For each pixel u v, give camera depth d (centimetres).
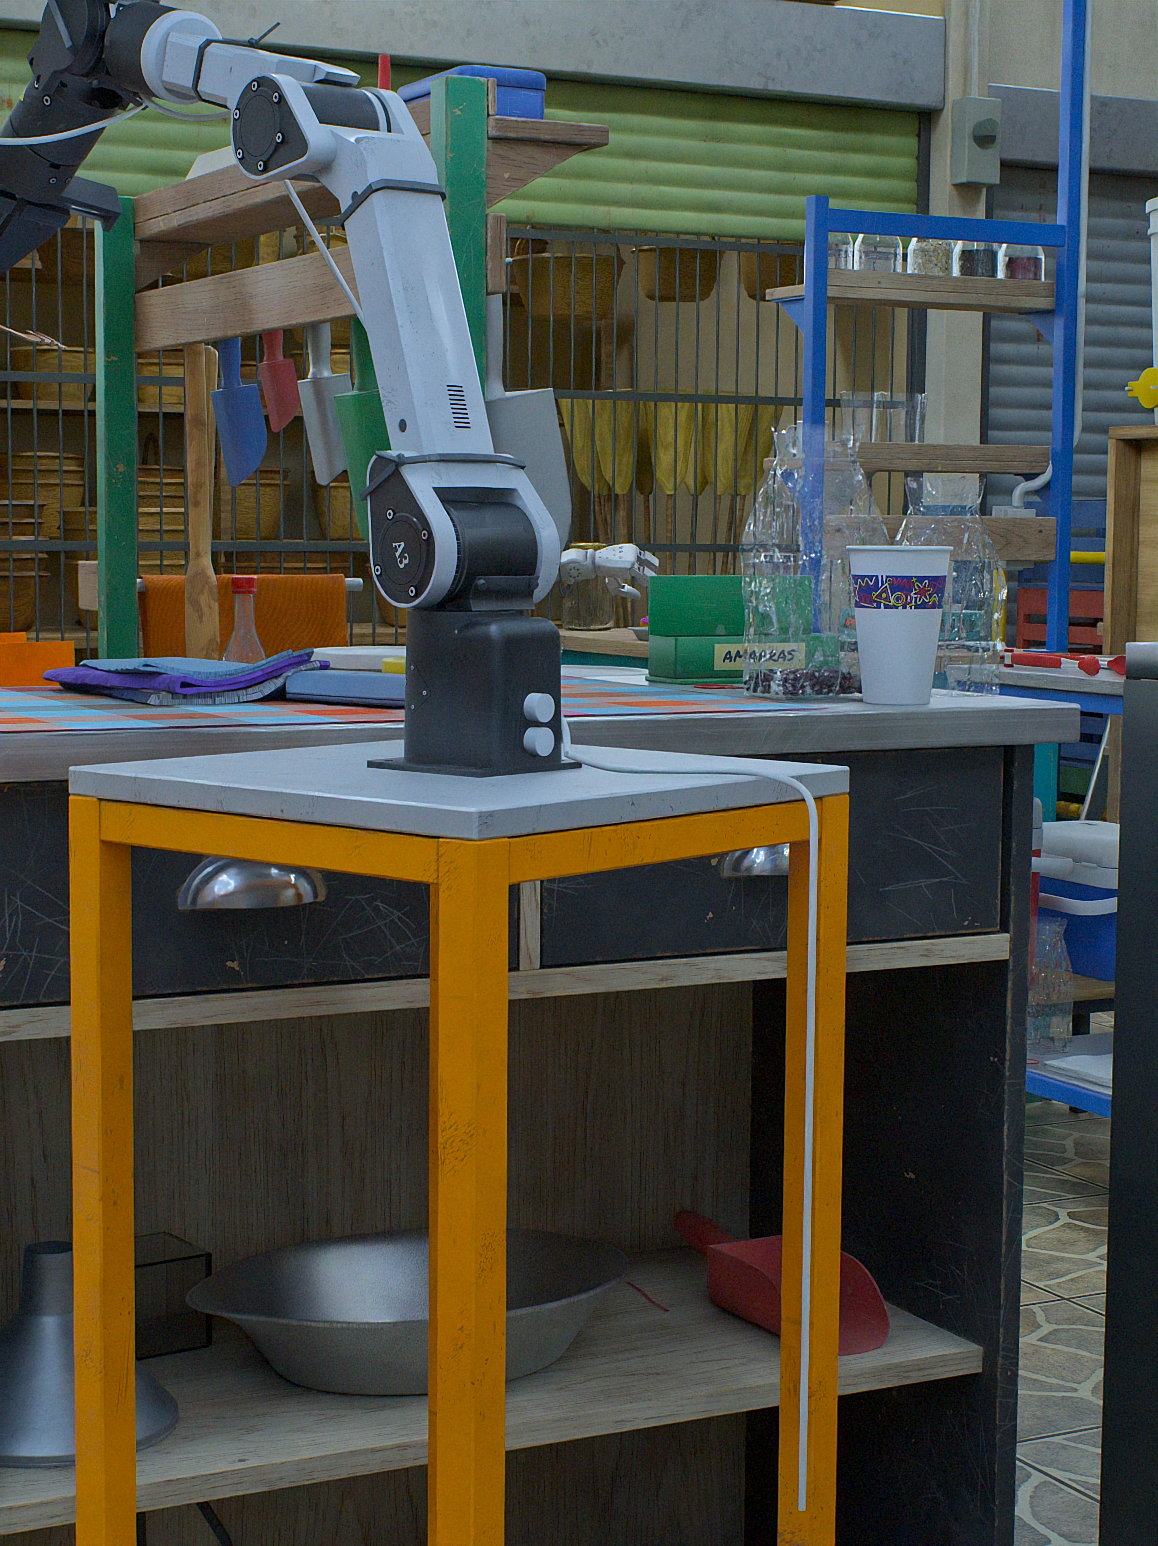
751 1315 215.4
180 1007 176.3
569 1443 237.6
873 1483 227.0
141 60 169.3
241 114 158.4
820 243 461.5
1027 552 488.1
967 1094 212.6
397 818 134.7
